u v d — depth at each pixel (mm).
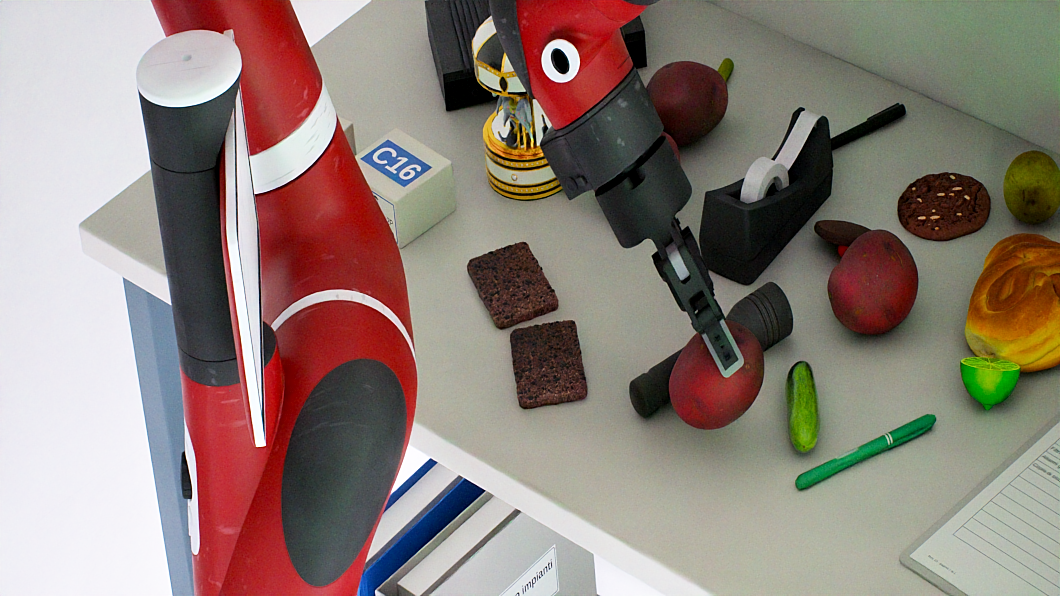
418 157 3118
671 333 2950
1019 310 2836
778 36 3296
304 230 2652
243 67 2592
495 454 2848
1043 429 2787
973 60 3126
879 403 2843
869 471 2776
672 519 2758
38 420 3742
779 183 3032
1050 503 2714
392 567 3423
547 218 3104
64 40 3620
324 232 2651
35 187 3643
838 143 3132
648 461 2818
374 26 3394
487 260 3048
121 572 3918
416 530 3440
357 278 2616
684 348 2781
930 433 2805
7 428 3706
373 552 3428
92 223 3182
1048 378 2843
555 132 2747
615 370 2918
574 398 2889
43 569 3812
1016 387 2839
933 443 2795
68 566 3843
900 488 2755
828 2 3237
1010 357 2832
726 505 2764
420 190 3087
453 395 2917
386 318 2597
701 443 2829
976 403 2828
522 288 3010
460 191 3154
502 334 2976
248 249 2477
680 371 2769
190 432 2546
